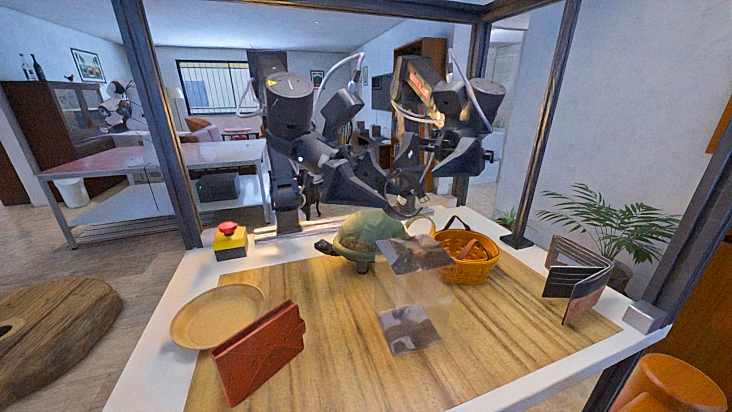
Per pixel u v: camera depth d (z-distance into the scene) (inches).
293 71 258.31
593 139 66.59
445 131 16.93
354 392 13.57
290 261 24.62
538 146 23.28
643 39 54.83
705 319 38.19
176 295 20.38
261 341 13.11
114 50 200.01
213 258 25.09
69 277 77.29
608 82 61.92
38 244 94.91
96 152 143.19
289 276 22.43
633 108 58.02
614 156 62.65
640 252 43.37
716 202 14.08
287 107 12.86
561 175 75.73
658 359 10.15
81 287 66.00
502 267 23.44
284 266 23.75
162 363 15.11
